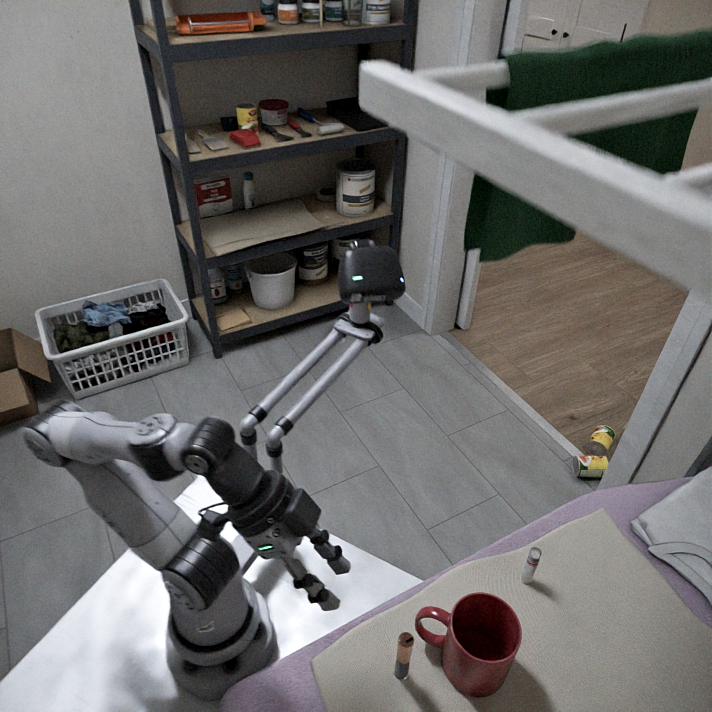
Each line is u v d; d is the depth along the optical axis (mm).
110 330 2570
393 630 735
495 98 434
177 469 533
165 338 2309
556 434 2193
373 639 726
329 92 2450
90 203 2230
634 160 507
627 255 233
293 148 2111
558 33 3340
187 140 2078
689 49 470
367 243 793
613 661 711
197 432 525
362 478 2016
